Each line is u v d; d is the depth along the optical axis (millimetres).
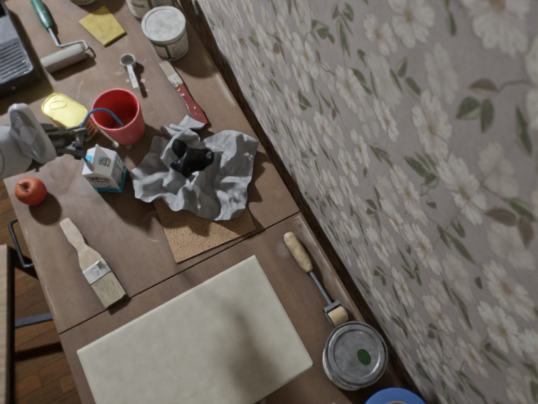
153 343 1050
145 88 1288
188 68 1309
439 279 686
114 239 1137
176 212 1155
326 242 1225
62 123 1156
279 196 1168
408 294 835
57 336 1853
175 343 1048
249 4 917
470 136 466
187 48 1326
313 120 876
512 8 353
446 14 420
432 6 432
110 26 1356
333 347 916
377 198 760
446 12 419
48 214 1163
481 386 727
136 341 1052
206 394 1010
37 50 1338
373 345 918
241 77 1262
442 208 582
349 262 1104
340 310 1036
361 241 944
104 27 1355
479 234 533
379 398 860
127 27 1362
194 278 1099
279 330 1053
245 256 1115
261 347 1041
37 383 1795
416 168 595
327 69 711
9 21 1371
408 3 462
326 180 973
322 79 747
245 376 1021
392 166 656
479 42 399
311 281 1091
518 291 515
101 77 1303
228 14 1093
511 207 459
